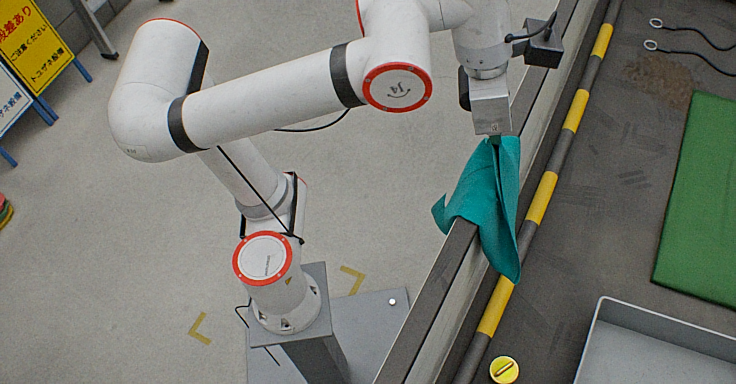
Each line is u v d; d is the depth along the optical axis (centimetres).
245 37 269.7
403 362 81.6
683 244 114.9
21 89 234.9
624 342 107.6
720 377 101.0
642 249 118.6
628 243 119.8
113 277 203.9
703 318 108.4
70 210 223.4
